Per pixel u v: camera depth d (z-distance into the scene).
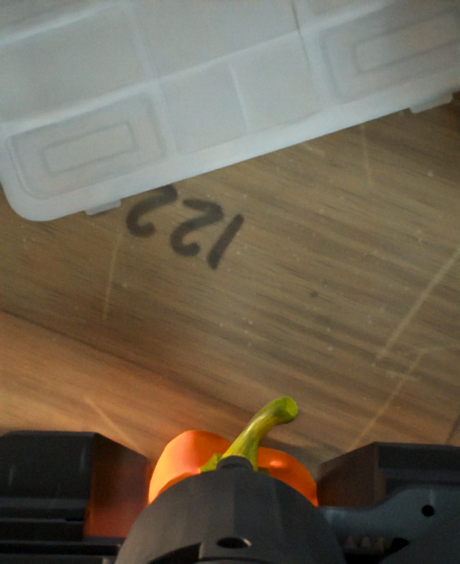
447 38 0.282
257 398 0.320
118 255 0.315
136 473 0.260
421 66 0.285
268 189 0.302
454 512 0.197
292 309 0.310
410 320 0.305
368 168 0.295
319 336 0.311
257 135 0.298
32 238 0.318
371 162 0.295
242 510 0.156
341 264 0.304
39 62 0.303
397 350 0.309
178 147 0.303
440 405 0.311
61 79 0.303
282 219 0.303
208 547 0.135
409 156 0.292
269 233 0.305
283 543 0.142
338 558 0.160
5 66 0.305
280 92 0.293
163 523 0.158
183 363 0.321
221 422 0.325
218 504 0.160
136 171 0.307
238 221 0.306
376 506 0.198
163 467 0.299
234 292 0.312
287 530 0.151
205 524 0.148
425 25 0.282
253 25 0.290
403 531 0.197
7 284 0.324
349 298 0.307
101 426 0.332
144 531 0.163
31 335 0.327
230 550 0.133
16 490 0.212
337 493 0.252
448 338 0.305
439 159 0.291
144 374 0.324
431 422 0.313
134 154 0.305
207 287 0.313
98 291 0.319
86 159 0.308
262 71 0.293
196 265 0.312
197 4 0.291
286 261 0.307
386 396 0.313
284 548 0.139
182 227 0.309
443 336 0.305
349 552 0.201
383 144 0.293
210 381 0.321
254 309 0.312
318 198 0.300
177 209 0.308
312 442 0.321
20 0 0.299
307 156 0.297
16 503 0.208
